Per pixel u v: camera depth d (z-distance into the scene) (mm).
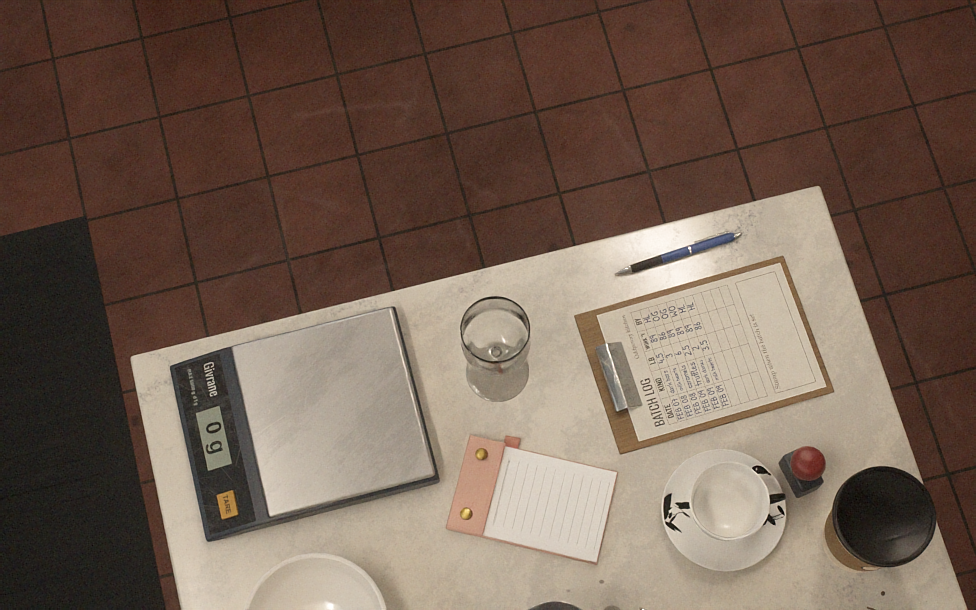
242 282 2714
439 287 1760
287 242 2734
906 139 2769
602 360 1720
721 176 2755
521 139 2782
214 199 2759
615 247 1770
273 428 1681
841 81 2803
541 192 2753
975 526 2574
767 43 2827
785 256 1764
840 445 1702
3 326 2693
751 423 1710
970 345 2661
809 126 2779
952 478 2597
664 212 2738
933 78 2802
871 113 2785
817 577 1662
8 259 2728
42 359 2676
